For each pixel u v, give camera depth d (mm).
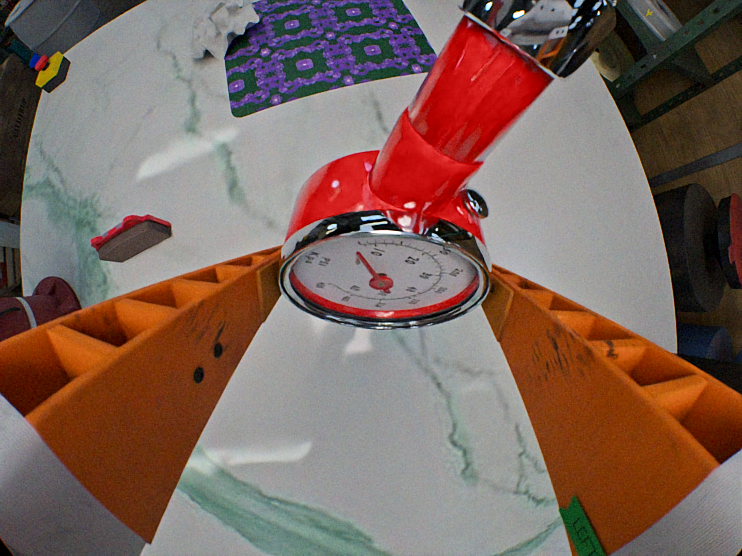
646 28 336
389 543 334
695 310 485
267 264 75
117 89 346
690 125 546
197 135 355
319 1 386
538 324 55
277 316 348
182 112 355
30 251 309
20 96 587
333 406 346
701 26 195
